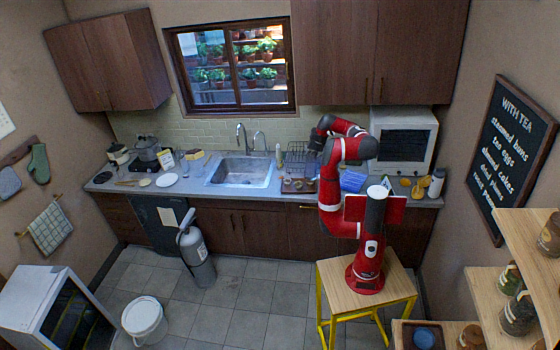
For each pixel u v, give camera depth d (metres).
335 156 1.209
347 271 1.532
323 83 1.850
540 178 0.922
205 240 2.607
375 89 1.812
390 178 2.129
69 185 2.305
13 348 1.720
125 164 2.681
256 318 2.247
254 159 2.555
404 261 2.309
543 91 0.898
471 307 1.382
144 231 2.706
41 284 1.656
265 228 2.366
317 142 1.697
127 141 2.854
